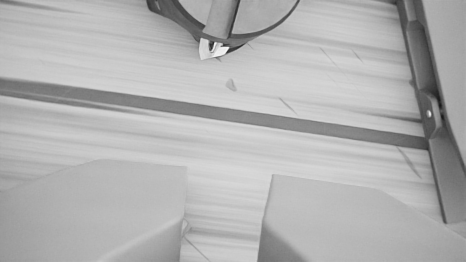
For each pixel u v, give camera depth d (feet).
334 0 1.177
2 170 1.098
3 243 0.312
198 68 1.144
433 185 1.195
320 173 1.168
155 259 0.346
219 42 1.050
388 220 0.386
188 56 1.142
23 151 1.103
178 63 1.139
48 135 1.109
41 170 1.106
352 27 1.181
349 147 1.176
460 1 1.152
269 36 1.161
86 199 0.369
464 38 1.151
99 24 1.123
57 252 0.310
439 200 1.191
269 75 1.160
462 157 1.130
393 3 1.192
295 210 0.383
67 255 0.308
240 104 1.152
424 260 0.341
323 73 1.172
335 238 0.353
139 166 0.427
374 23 1.186
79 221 0.341
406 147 1.190
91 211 0.354
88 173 0.406
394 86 1.189
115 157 1.123
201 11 0.999
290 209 0.384
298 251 0.335
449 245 0.363
